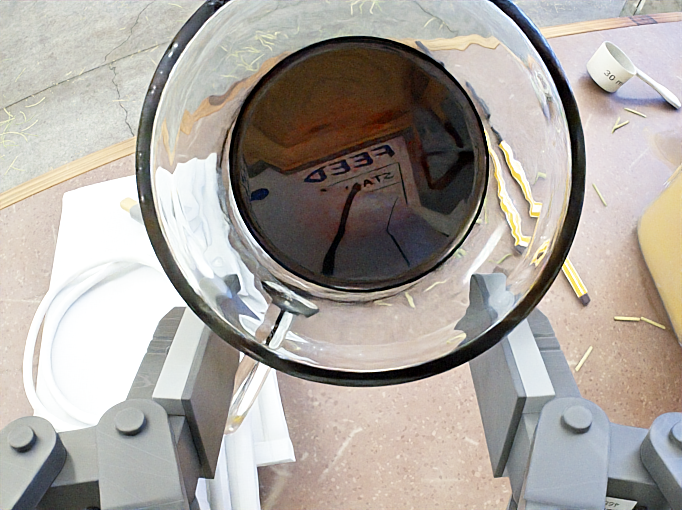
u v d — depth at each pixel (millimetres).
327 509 291
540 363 89
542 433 75
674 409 317
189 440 88
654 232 344
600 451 70
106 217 329
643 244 360
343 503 293
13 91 1579
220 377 106
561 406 79
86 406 252
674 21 502
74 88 1577
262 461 265
